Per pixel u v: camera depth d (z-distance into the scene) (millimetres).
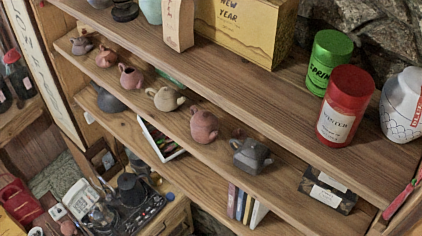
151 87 1120
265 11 666
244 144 907
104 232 1692
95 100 1526
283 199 863
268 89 732
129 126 1429
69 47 1272
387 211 554
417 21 600
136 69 1092
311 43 806
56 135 2777
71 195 1793
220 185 1252
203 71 769
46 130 2655
